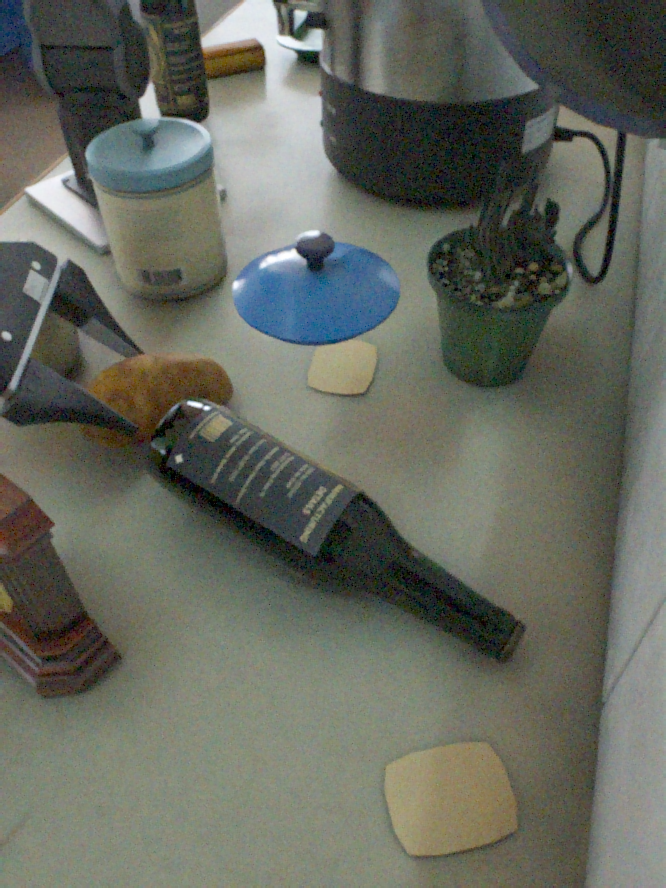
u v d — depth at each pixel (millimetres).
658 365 445
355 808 362
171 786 370
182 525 478
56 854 350
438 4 584
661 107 179
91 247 689
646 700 302
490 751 376
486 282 515
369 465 508
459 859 345
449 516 478
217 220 618
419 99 641
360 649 418
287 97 902
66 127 707
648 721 291
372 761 377
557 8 169
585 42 177
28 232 713
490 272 506
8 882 342
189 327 611
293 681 406
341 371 565
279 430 531
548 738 382
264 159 798
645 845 258
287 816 360
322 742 384
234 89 921
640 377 503
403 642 420
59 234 709
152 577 452
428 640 421
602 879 305
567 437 521
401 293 635
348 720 391
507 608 433
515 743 381
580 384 556
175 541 469
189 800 366
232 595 443
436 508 482
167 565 458
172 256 603
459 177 687
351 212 723
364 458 512
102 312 511
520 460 508
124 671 412
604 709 380
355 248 440
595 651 414
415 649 417
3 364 416
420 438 523
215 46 938
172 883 341
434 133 657
